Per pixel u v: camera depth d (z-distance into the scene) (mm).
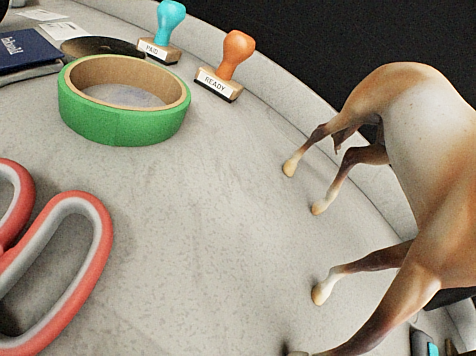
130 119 103
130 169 112
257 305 99
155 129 117
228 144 161
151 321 78
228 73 188
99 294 75
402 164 63
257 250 117
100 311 72
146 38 193
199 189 124
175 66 213
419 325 157
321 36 176
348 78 188
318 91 218
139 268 87
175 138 140
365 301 135
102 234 74
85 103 92
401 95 64
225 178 138
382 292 151
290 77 215
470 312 191
